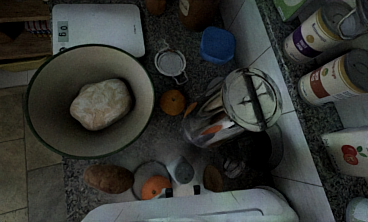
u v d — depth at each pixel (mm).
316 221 315
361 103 268
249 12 384
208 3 380
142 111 358
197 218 118
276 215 118
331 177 273
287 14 318
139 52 413
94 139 338
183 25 464
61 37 385
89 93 321
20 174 1061
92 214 155
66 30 391
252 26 384
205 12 405
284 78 315
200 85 444
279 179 394
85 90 338
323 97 266
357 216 247
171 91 378
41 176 1079
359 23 245
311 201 318
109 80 348
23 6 666
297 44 284
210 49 469
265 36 351
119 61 350
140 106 369
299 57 296
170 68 438
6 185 1035
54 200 1063
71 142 304
